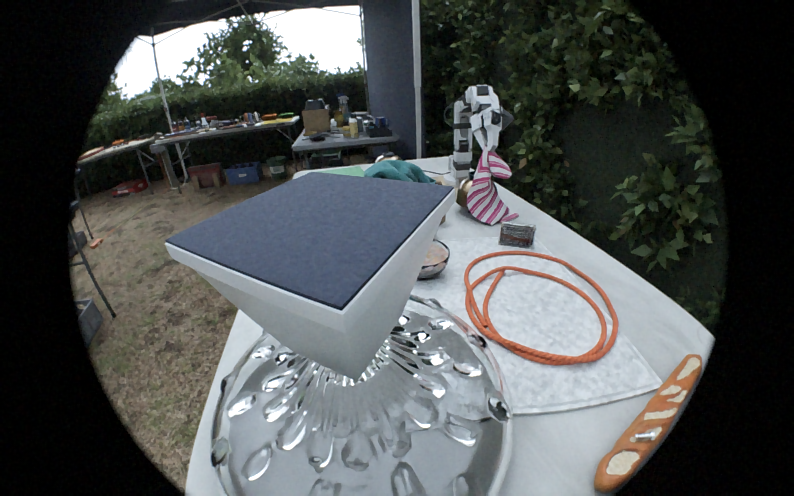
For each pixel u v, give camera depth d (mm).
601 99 798
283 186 250
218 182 3687
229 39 34431
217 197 3387
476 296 478
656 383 306
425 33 2091
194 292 1738
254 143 4580
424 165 1254
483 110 676
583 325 405
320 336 158
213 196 3429
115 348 1281
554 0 883
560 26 829
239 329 439
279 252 152
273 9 3495
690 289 616
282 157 3951
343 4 3649
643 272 759
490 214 721
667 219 604
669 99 595
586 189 939
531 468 252
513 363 360
